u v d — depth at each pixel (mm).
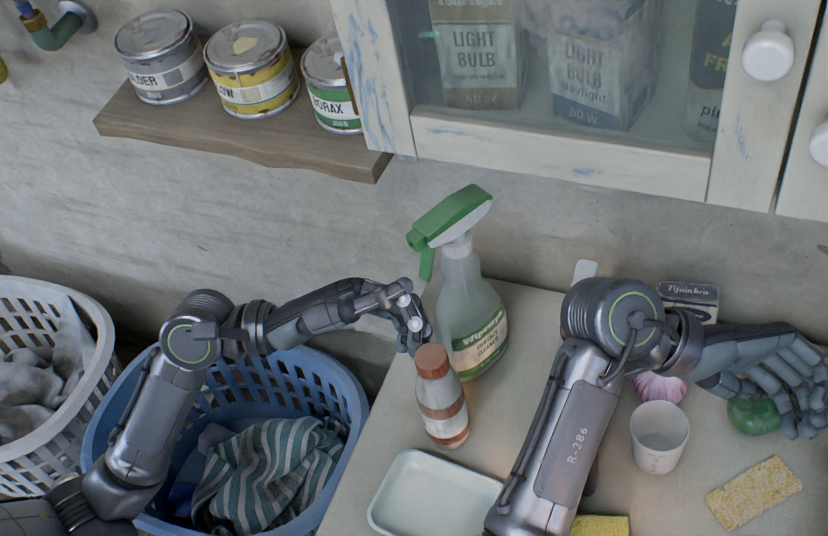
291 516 1315
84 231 1461
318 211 1179
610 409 764
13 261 1657
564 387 757
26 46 1120
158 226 1362
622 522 881
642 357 789
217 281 1435
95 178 1315
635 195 948
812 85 493
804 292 974
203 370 1013
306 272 1314
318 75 806
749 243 944
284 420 1376
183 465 1512
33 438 1310
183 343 954
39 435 1313
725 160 556
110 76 1108
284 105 879
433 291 1142
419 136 638
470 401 1030
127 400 1369
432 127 626
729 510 905
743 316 1042
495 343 1026
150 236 1396
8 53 1145
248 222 1262
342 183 1113
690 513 911
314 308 934
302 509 1337
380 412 1036
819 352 835
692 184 582
